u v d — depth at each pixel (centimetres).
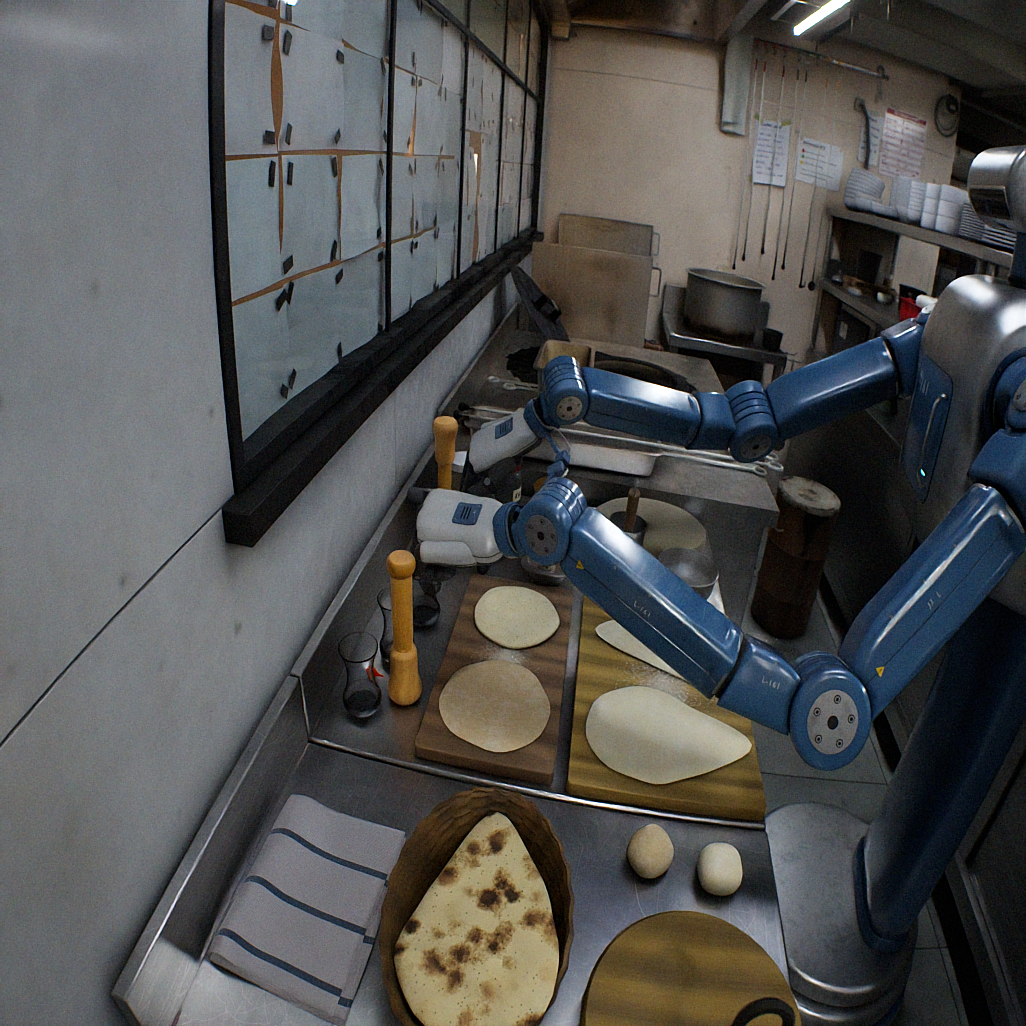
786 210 310.8
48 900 38.0
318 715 89.2
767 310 331.1
